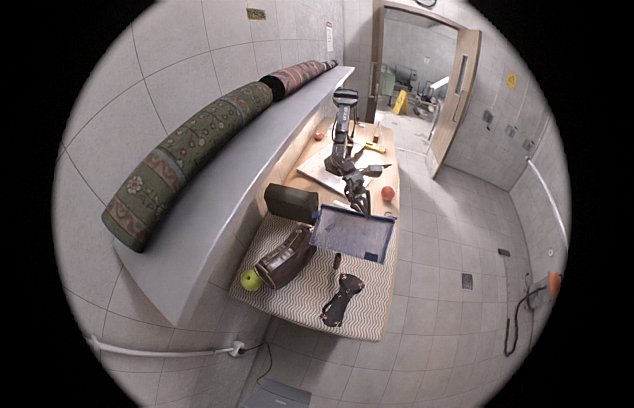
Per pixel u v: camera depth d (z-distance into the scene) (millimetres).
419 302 1166
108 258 158
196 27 172
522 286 866
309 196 651
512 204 1650
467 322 931
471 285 1137
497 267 1155
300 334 1114
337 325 495
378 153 1060
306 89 485
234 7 211
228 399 581
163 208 169
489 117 1200
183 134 181
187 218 192
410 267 1368
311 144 1144
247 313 804
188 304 133
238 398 718
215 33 231
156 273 145
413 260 1403
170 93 224
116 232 104
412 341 974
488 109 1180
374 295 566
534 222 1033
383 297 557
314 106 375
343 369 917
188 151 188
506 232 1384
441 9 498
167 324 302
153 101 194
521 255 1113
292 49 591
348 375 881
